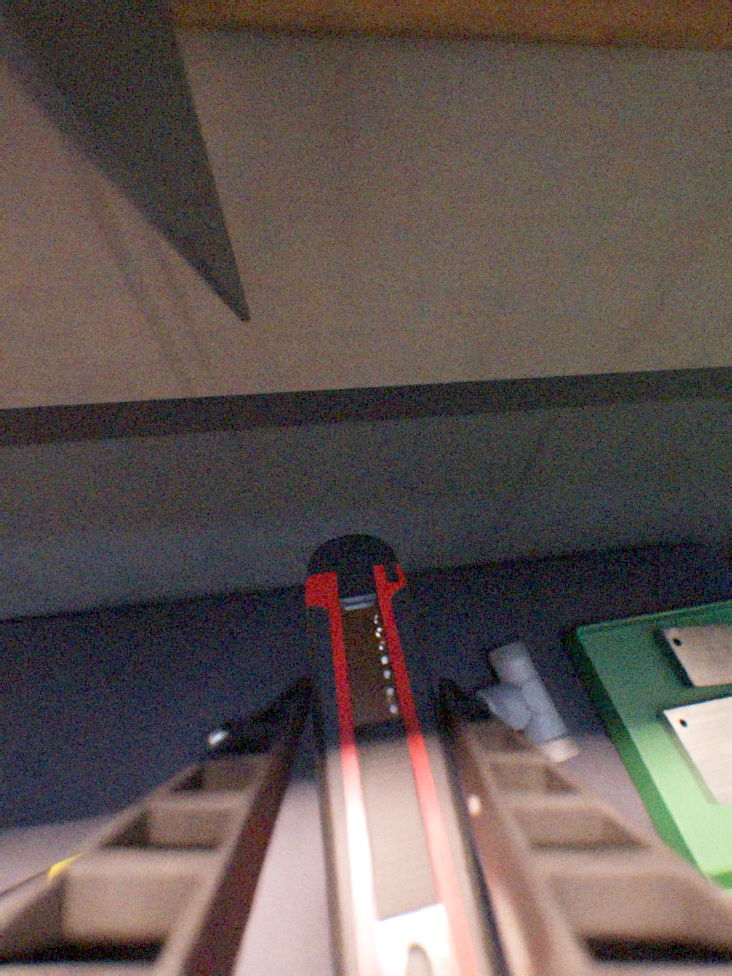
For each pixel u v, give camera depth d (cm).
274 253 13.6
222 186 11.9
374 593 11.9
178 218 7.2
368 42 9.9
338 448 22.4
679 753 27.9
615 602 36.6
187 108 8.3
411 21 8.3
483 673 31.9
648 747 28.2
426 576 38.1
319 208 12.7
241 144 11.1
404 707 9.4
